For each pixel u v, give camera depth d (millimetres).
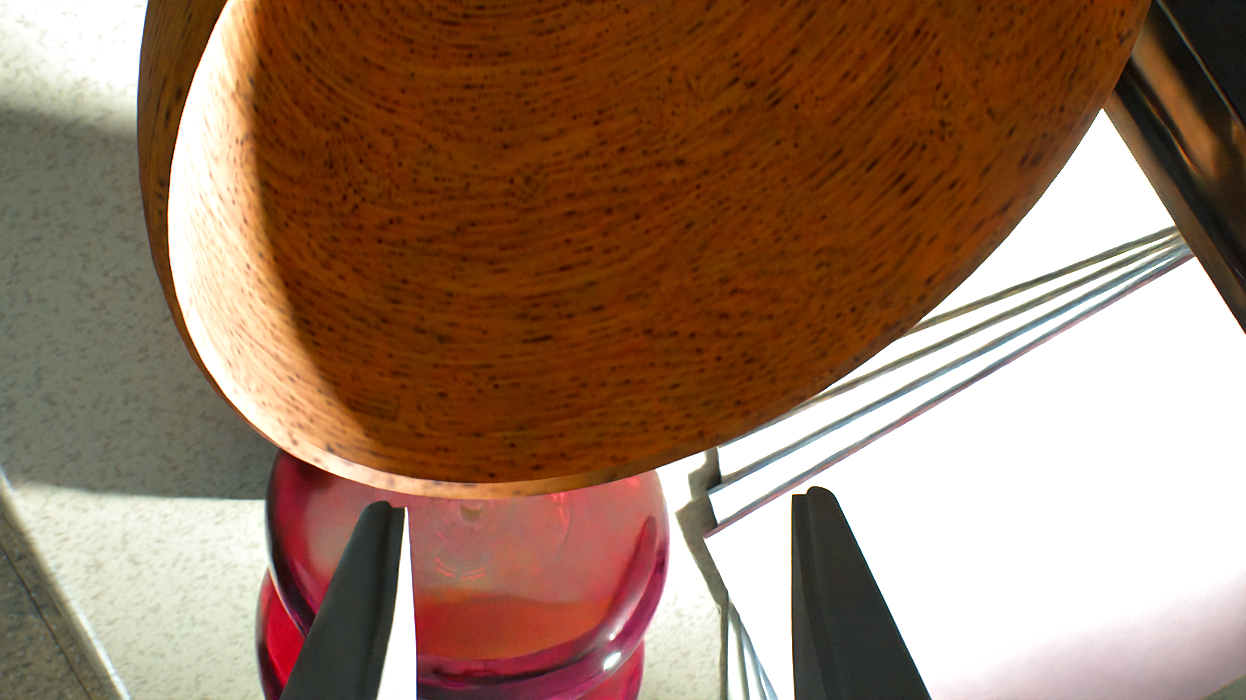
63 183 353
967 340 454
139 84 286
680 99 356
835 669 175
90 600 413
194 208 306
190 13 270
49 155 348
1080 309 459
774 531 467
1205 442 503
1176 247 460
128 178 357
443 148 347
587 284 354
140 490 400
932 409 461
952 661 522
